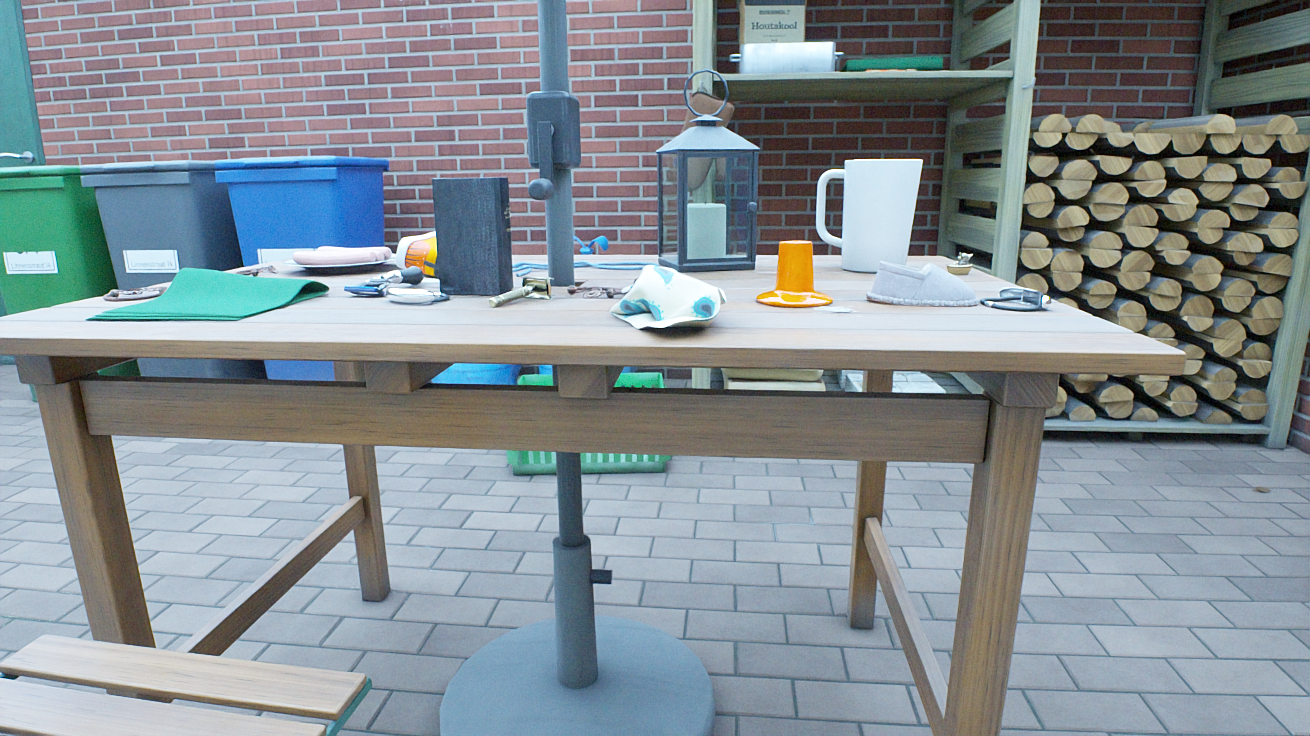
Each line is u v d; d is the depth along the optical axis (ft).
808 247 2.814
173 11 10.362
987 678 2.496
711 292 2.349
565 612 3.795
